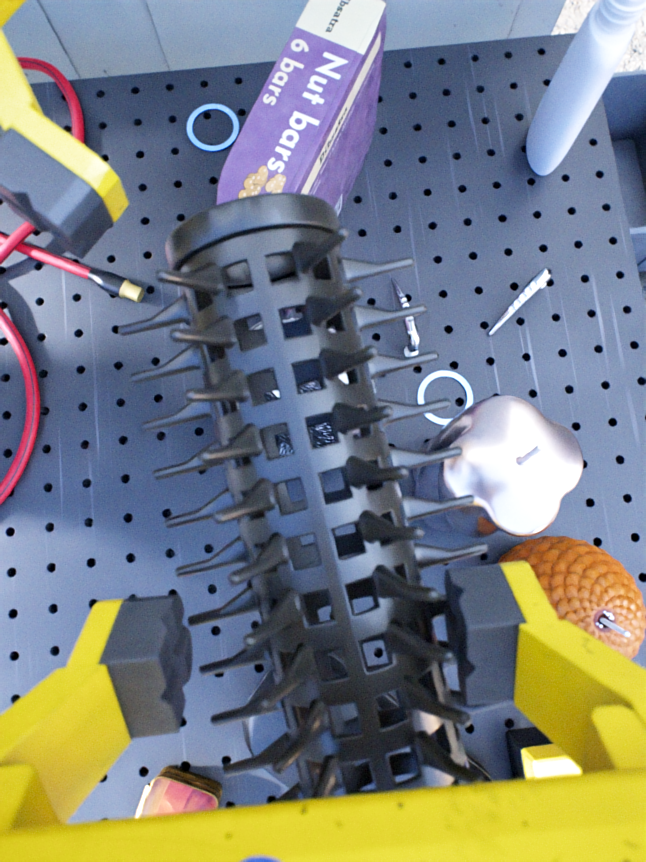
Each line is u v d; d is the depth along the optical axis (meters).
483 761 0.385
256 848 0.061
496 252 0.441
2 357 0.423
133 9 0.485
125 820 0.066
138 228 0.440
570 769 0.335
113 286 0.419
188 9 0.488
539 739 0.365
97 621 0.105
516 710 0.390
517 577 0.107
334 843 0.061
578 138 0.456
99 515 0.406
